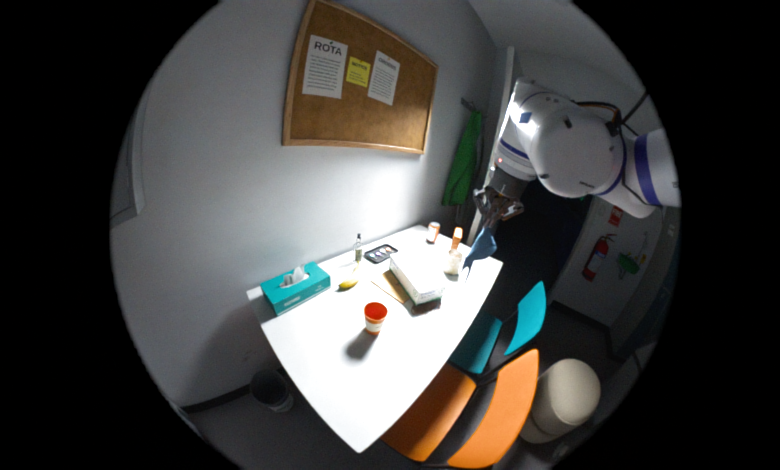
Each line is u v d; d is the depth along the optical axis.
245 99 0.364
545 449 0.367
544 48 0.995
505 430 0.247
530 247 3.134
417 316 0.611
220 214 0.433
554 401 0.485
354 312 0.588
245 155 0.437
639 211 0.126
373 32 0.517
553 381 0.589
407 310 0.631
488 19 0.935
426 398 0.571
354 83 0.586
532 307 0.712
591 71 0.809
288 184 0.583
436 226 1.073
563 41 0.723
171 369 0.272
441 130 1.166
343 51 0.488
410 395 0.363
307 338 0.464
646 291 0.696
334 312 0.572
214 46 0.201
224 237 0.462
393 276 0.786
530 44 1.050
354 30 0.465
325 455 0.473
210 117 0.310
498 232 3.577
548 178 0.158
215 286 0.467
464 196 1.404
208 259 0.431
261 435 0.448
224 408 0.478
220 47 0.218
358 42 0.505
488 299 1.769
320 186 0.685
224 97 0.315
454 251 0.889
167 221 0.296
